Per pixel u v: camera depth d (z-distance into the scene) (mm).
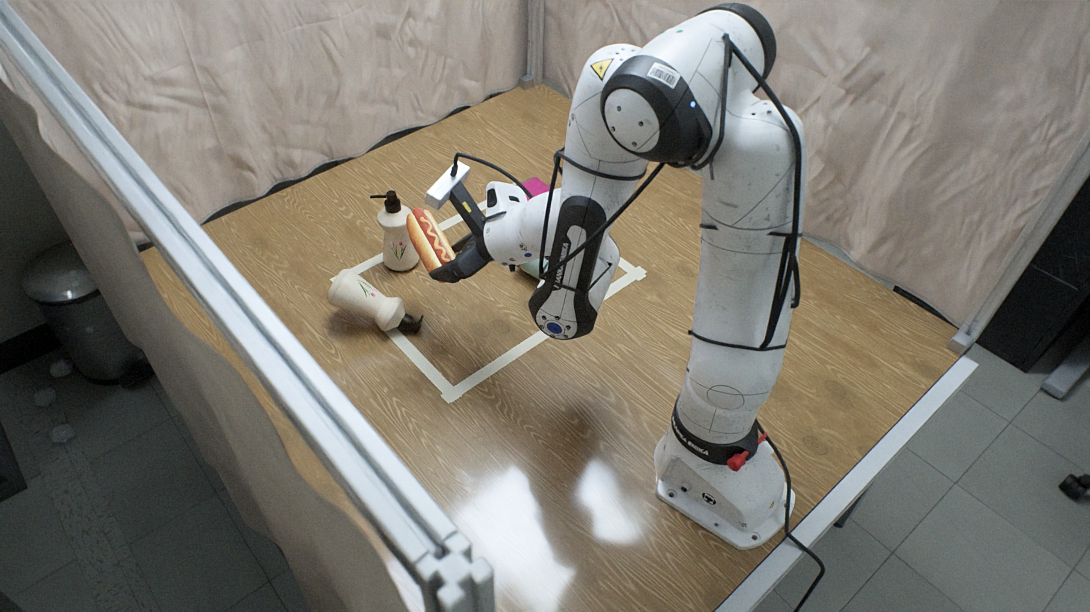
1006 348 2237
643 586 1048
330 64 1586
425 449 1201
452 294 1446
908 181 1341
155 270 1486
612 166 885
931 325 1399
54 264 1959
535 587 1045
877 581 1780
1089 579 1788
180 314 1403
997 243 1270
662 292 1455
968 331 1352
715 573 1061
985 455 2028
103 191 1429
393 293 1447
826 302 1439
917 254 1408
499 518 1118
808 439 1220
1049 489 1957
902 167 1337
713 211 795
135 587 1755
